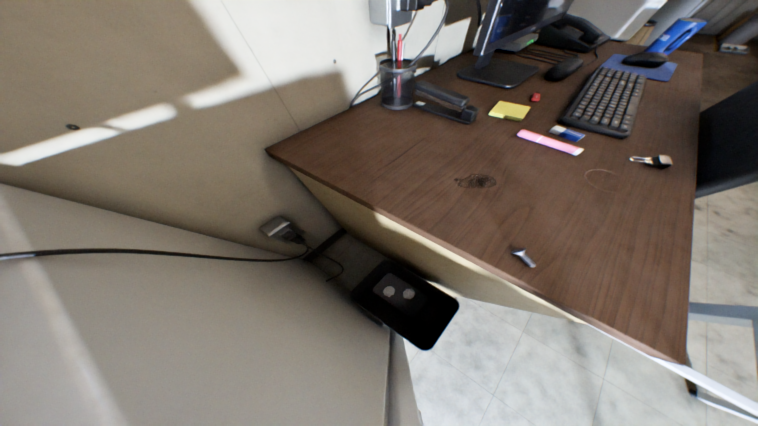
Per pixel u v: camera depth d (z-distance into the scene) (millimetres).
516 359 724
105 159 240
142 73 217
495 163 347
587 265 238
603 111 421
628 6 726
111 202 270
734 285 875
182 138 280
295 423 145
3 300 123
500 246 253
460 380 690
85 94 200
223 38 244
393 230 394
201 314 190
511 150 368
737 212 1107
